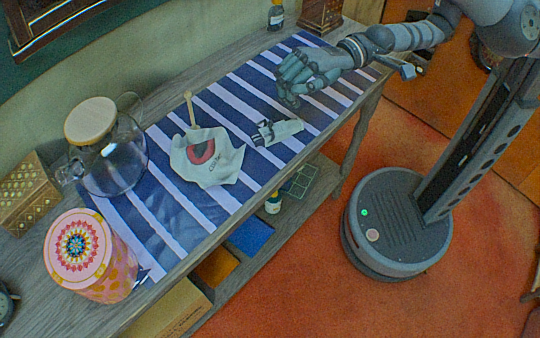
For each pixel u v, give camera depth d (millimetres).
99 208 439
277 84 490
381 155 1542
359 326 1027
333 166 1237
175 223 440
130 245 410
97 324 327
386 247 1013
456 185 866
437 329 1002
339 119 592
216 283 921
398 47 556
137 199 457
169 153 516
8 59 318
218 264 960
